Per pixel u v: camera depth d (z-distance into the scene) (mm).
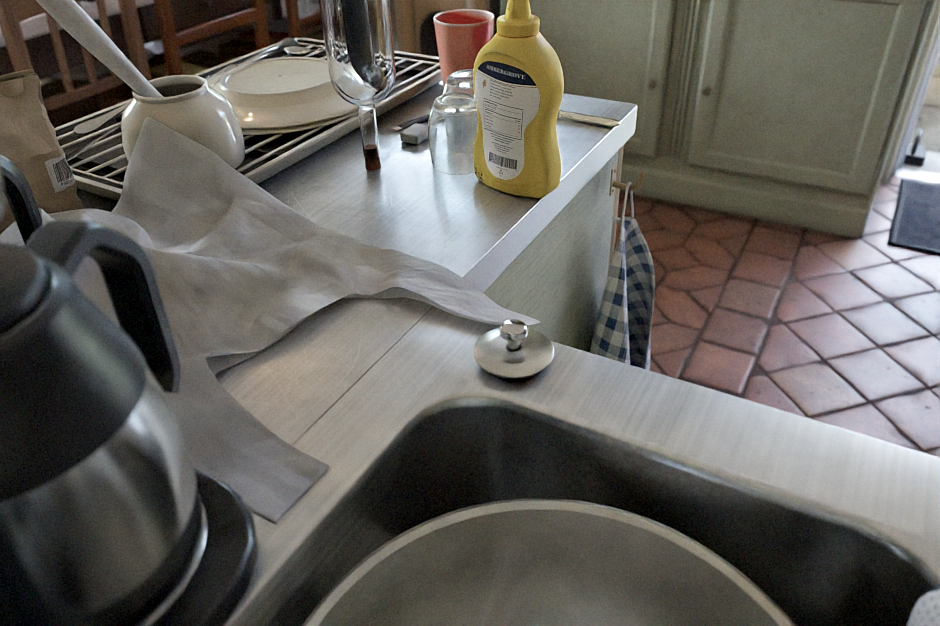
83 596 324
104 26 1980
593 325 1110
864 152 2209
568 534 494
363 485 467
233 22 2359
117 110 930
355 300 625
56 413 295
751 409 502
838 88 2160
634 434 486
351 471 468
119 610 342
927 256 2270
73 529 307
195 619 363
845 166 2262
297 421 507
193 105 737
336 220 742
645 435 485
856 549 431
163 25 2163
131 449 326
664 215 2537
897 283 2155
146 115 727
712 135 2414
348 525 462
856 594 446
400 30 2795
